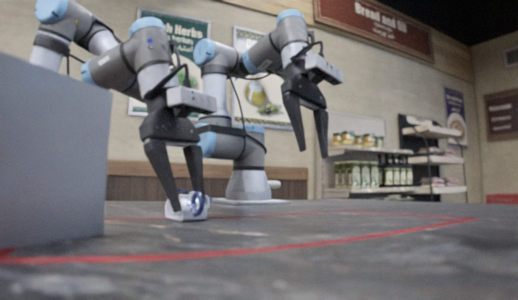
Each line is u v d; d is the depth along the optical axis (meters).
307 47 0.586
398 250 0.244
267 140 2.575
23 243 0.225
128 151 2.099
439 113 3.727
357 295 0.146
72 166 0.276
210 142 0.794
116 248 0.247
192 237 0.318
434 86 3.737
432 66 3.740
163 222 0.431
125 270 0.185
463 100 4.047
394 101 3.329
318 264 0.211
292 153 2.669
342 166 2.532
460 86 4.061
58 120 0.261
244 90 2.519
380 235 0.321
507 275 0.157
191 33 2.367
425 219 0.445
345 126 2.879
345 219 0.484
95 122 0.304
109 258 0.211
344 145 2.485
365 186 2.485
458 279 0.157
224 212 0.609
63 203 0.266
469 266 0.180
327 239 0.309
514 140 3.721
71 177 0.275
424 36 3.706
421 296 0.137
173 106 0.445
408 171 2.750
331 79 0.594
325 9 2.964
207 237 0.321
